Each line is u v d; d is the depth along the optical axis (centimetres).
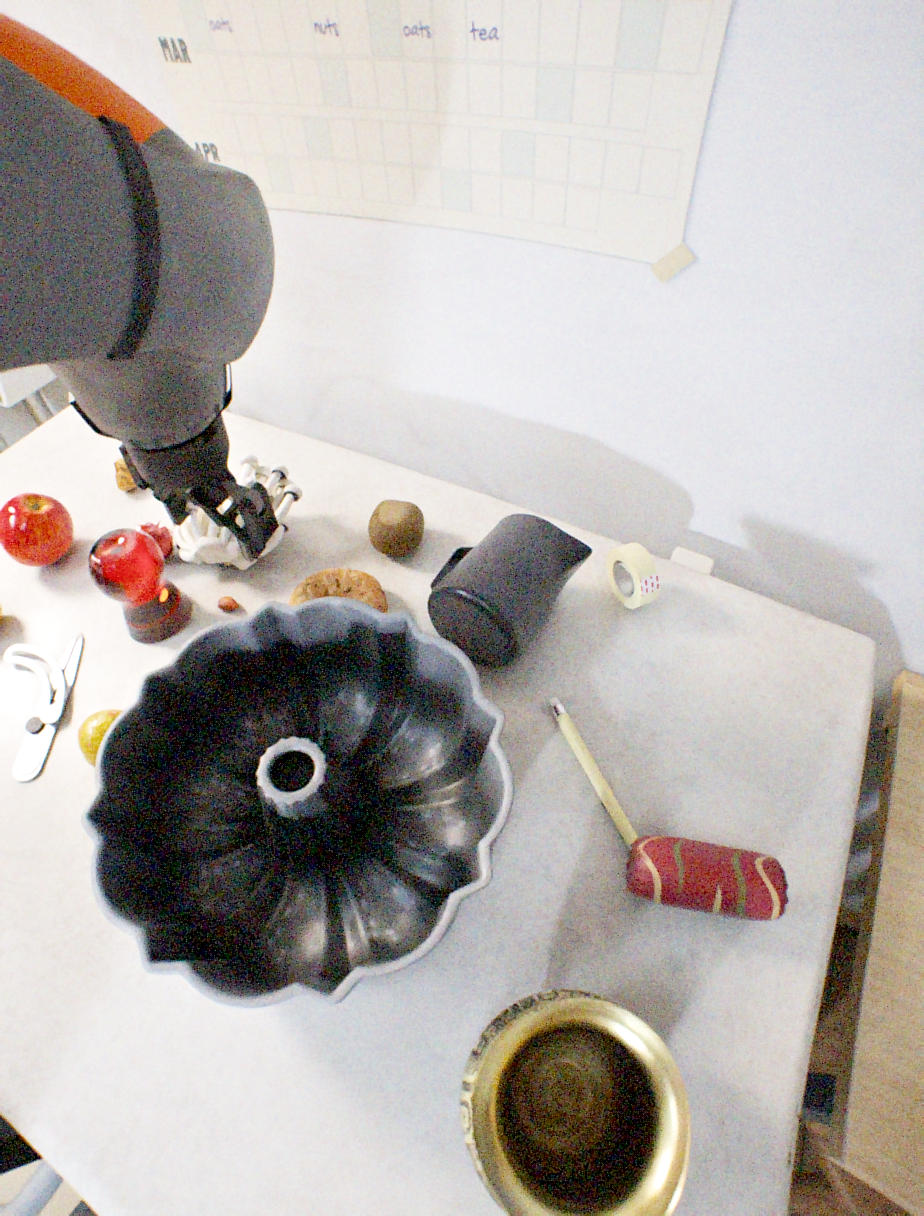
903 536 50.9
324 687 47.4
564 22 35.6
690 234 41.9
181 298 23.7
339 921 38.5
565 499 68.4
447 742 45.0
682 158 38.3
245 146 52.5
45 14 52.5
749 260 41.3
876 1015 41.8
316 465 67.3
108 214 19.2
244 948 35.9
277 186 54.3
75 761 45.6
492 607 44.6
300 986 28.2
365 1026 35.0
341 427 77.2
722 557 63.4
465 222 49.2
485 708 38.1
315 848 37.6
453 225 49.9
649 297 47.1
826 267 39.1
